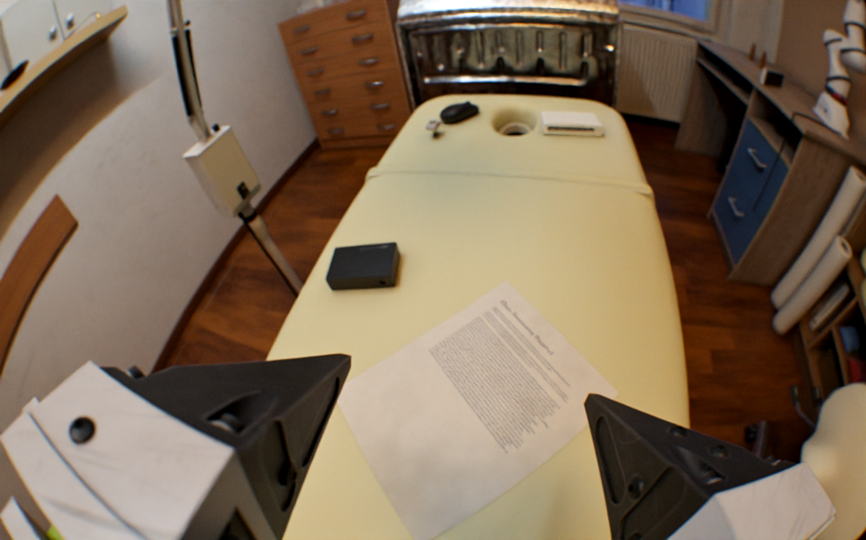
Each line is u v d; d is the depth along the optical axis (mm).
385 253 490
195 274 1416
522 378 369
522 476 297
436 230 548
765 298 979
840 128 484
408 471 317
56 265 645
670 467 52
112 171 872
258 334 1270
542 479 291
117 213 934
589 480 279
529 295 442
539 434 322
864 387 243
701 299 1059
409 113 1850
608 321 396
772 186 759
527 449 315
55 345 622
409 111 1839
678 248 1235
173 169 1200
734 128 1420
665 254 463
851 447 179
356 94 1815
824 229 619
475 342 409
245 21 1356
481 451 322
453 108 765
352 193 1802
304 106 2073
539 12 793
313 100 1900
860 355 445
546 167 621
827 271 582
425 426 348
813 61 659
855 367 418
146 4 732
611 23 740
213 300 1441
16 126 335
